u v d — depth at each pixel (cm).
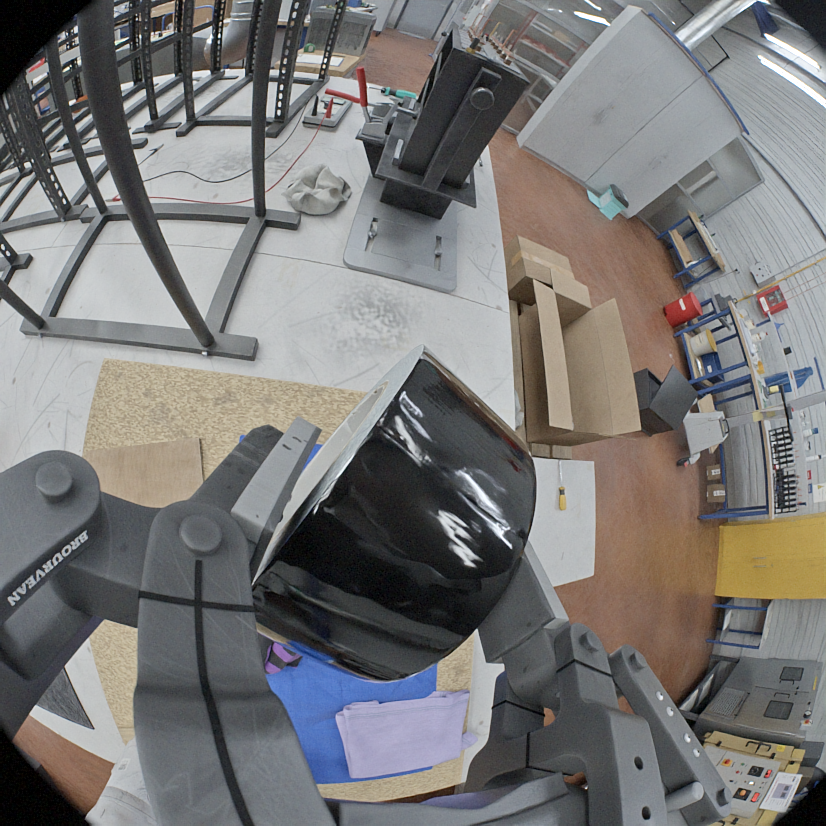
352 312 47.4
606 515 173.1
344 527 5.1
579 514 129.2
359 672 6.1
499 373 55.7
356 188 54.3
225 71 49.2
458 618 5.9
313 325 44.5
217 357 37.7
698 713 165.6
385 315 49.5
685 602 199.1
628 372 122.3
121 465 27.0
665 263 351.3
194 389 34.0
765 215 204.7
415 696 34.3
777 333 187.7
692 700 159.1
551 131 233.4
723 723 91.9
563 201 257.7
